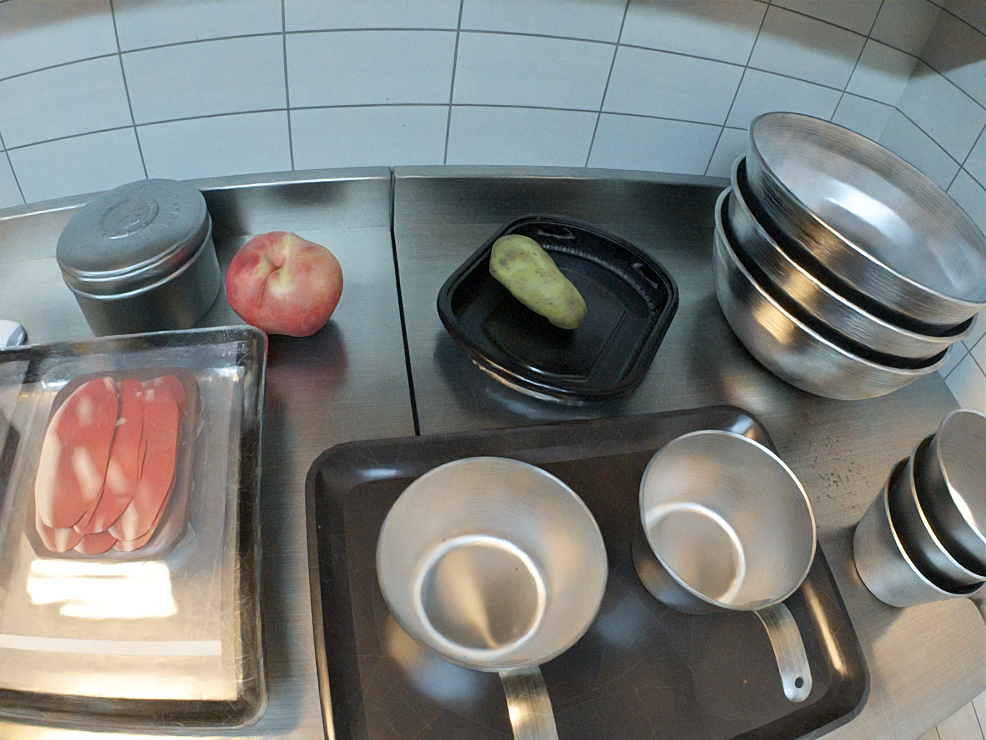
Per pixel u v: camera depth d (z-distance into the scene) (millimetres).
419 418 438
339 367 457
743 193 532
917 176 484
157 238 400
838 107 573
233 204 513
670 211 634
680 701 323
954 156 507
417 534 345
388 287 522
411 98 496
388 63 463
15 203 452
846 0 461
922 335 368
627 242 556
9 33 325
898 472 395
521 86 507
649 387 489
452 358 479
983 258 416
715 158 612
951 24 458
